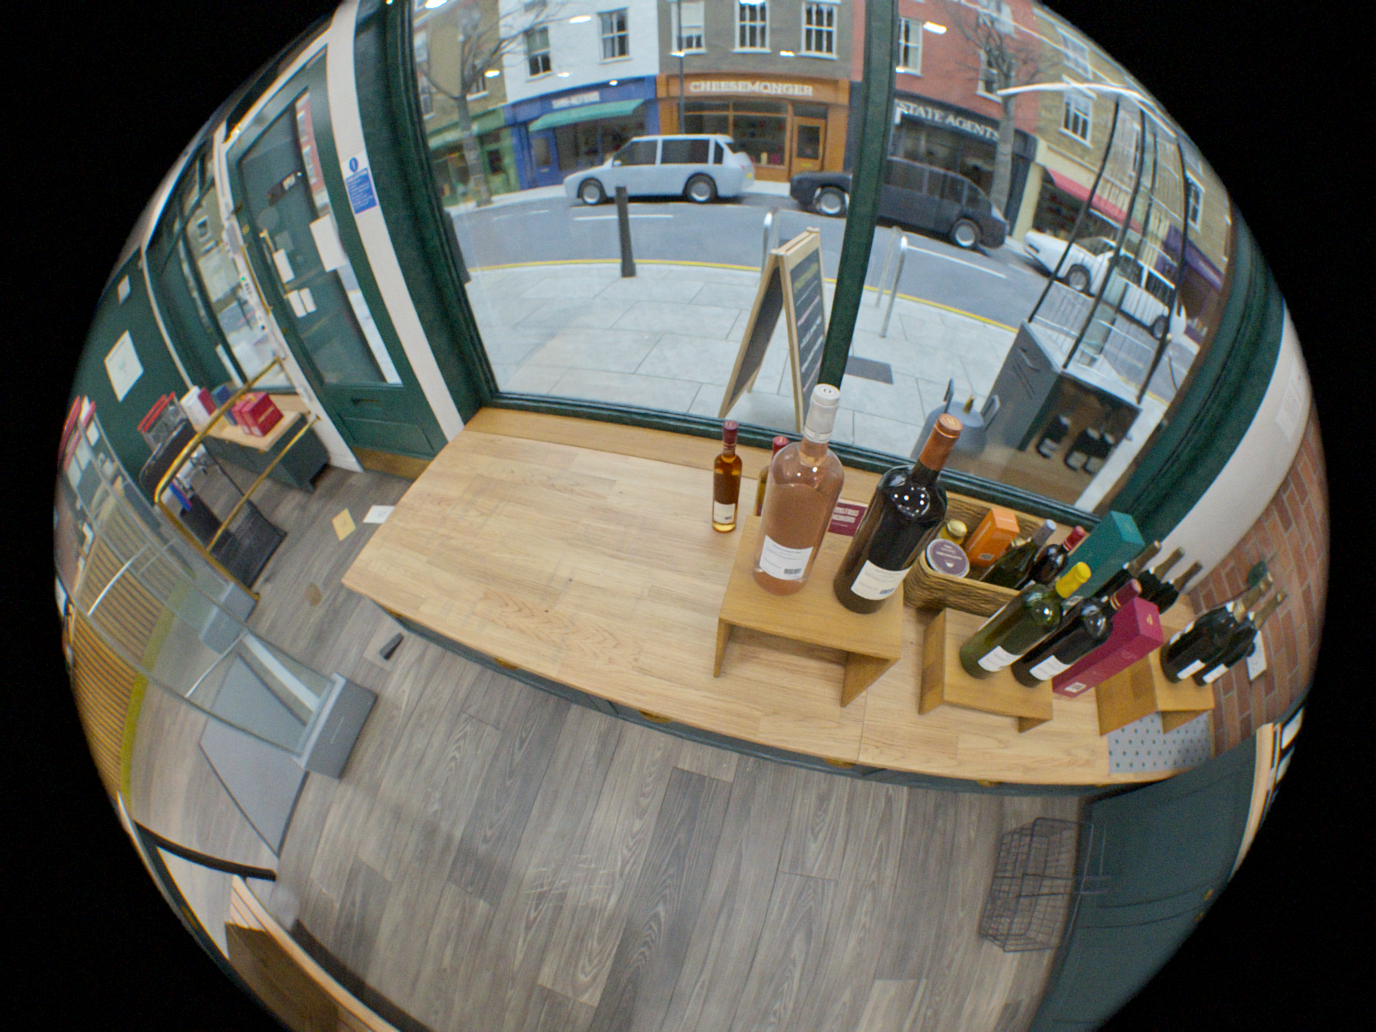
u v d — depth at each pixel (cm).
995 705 69.0
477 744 119.9
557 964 78.1
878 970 73.5
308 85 33.8
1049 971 53.8
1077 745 69.8
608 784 114.2
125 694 77.9
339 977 54.6
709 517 115.7
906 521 45.8
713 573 104.7
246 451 182.2
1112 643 61.2
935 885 88.2
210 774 89.6
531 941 82.1
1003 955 66.0
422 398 140.8
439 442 160.8
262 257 92.4
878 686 85.4
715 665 82.1
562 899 91.5
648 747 121.5
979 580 96.7
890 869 93.9
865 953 78.0
